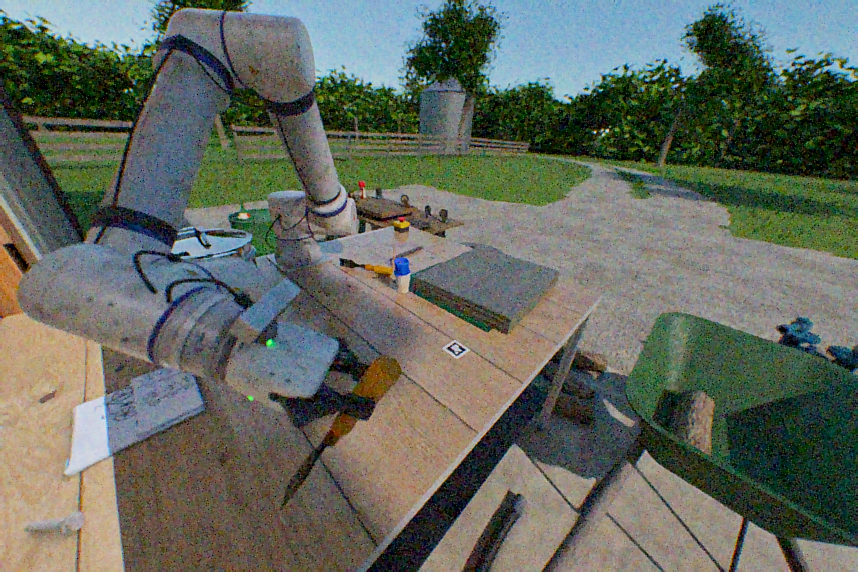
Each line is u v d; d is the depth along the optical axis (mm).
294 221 1132
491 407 637
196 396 603
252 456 518
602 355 1933
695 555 1099
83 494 454
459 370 732
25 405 586
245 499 458
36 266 277
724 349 1278
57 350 726
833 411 1035
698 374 1289
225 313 316
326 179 940
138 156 467
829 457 932
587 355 1924
